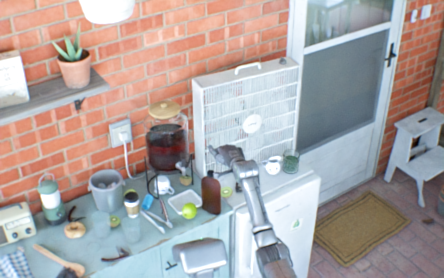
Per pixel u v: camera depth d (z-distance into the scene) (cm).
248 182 182.1
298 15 266.7
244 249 247.4
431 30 342.7
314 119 314.8
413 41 335.6
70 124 221.3
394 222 347.1
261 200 179.9
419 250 326.4
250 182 182.2
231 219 243.5
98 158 238.0
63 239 219.0
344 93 319.8
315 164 338.0
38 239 218.7
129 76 227.0
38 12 190.2
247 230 241.5
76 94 196.1
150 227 225.3
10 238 213.7
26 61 196.6
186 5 226.3
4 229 210.0
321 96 308.4
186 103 252.2
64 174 231.3
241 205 240.7
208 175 221.6
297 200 252.9
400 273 311.5
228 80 229.8
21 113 186.0
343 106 325.4
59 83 203.4
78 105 218.4
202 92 225.6
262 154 266.9
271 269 161.5
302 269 288.5
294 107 255.3
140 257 216.8
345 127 337.2
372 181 384.1
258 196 181.0
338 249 328.5
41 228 224.2
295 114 256.5
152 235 221.4
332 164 349.3
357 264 318.7
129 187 247.1
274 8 254.9
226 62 254.2
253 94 244.0
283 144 263.8
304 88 296.5
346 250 327.8
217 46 246.4
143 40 222.6
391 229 341.2
